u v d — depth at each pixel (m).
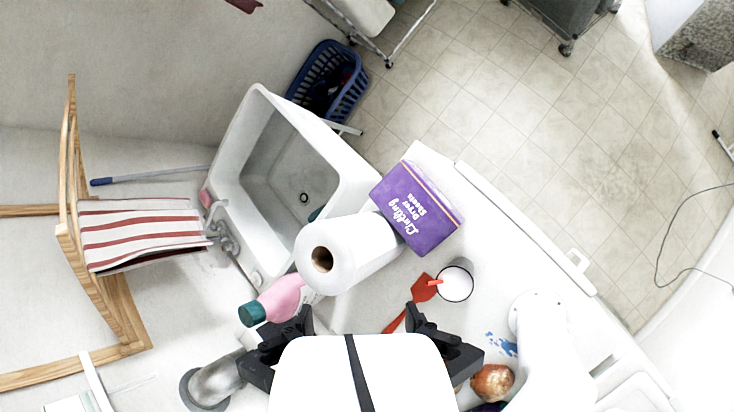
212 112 1.312
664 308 0.873
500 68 1.311
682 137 0.865
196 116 1.244
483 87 1.356
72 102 0.384
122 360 0.397
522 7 1.228
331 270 0.409
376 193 0.551
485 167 1.365
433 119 1.479
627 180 1.034
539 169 1.244
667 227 0.918
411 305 0.220
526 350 0.329
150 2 0.671
